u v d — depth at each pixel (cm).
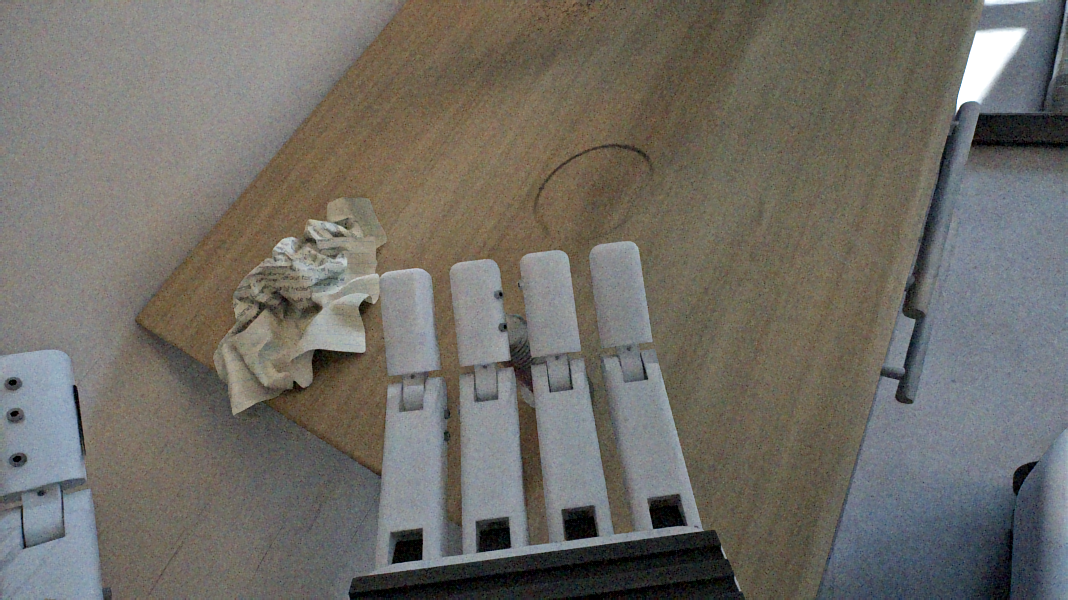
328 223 40.2
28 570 10.0
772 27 36.6
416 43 60.9
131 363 54.2
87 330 50.9
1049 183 113.3
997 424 94.6
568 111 41.3
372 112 55.8
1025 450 91.0
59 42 45.8
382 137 51.8
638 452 13.6
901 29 31.7
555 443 13.9
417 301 15.3
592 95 41.1
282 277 37.1
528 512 25.1
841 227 26.3
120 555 56.5
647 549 10.8
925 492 93.7
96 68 48.0
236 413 36.3
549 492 13.2
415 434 14.3
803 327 24.4
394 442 14.2
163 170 53.3
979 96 131.7
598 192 34.9
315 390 36.0
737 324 25.9
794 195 28.5
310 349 34.4
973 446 94.3
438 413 14.7
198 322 47.4
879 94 29.8
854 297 24.2
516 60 49.0
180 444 59.1
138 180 51.9
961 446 95.1
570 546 11.5
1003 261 108.8
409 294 15.4
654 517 13.0
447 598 10.3
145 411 55.9
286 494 70.1
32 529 10.6
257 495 67.1
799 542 20.0
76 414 11.9
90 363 51.5
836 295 24.6
